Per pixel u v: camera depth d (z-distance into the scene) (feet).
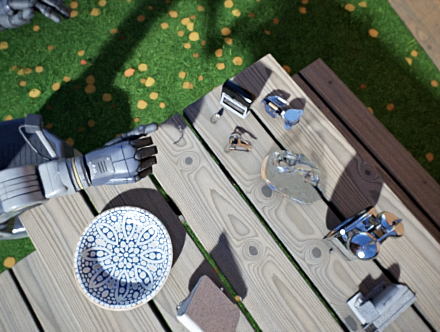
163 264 1.775
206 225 1.924
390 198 2.011
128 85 4.876
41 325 2.646
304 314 1.796
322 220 1.955
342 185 2.026
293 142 2.102
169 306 1.784
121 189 1.971
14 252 4.102
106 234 1.868
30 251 4.113
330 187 2.019
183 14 5.304
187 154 2.054
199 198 1.972
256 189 1.999
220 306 1.660
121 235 1.870
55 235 1.874
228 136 2.099
